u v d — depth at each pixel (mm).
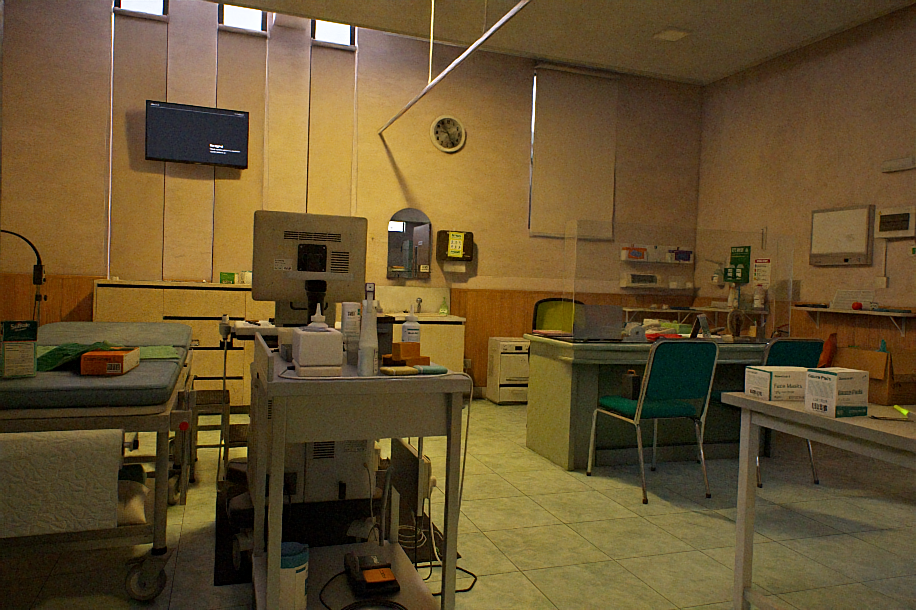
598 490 3531
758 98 6192
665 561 2651
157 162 5203
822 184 5508
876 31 5101
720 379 4297
